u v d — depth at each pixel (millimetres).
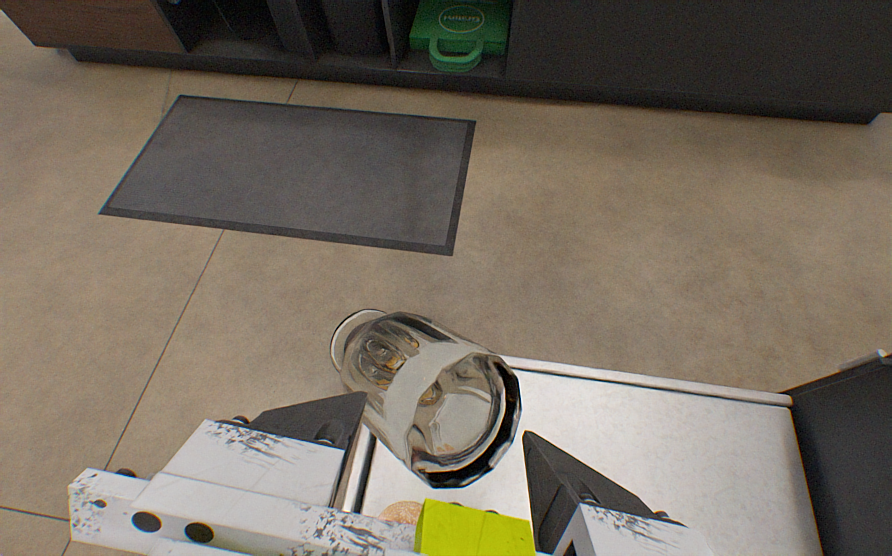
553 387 483
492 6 1623
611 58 1365
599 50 1348
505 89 1593
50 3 1500
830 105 1391
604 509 133
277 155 1484
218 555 91
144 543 112
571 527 133
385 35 1552
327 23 1476
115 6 1472
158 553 88
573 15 1266
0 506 981
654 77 1399
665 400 473
